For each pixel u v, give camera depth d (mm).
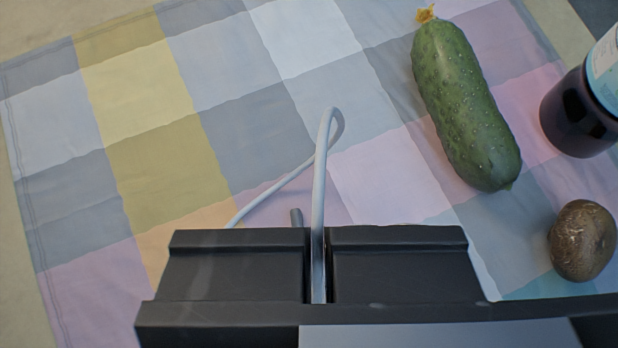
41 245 322
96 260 321
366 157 355
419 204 345
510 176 314
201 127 357
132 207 334
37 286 313
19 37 378
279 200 341
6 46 374
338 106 369
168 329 68
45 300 310
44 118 354
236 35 386
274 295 77
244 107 365
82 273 317
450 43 338
